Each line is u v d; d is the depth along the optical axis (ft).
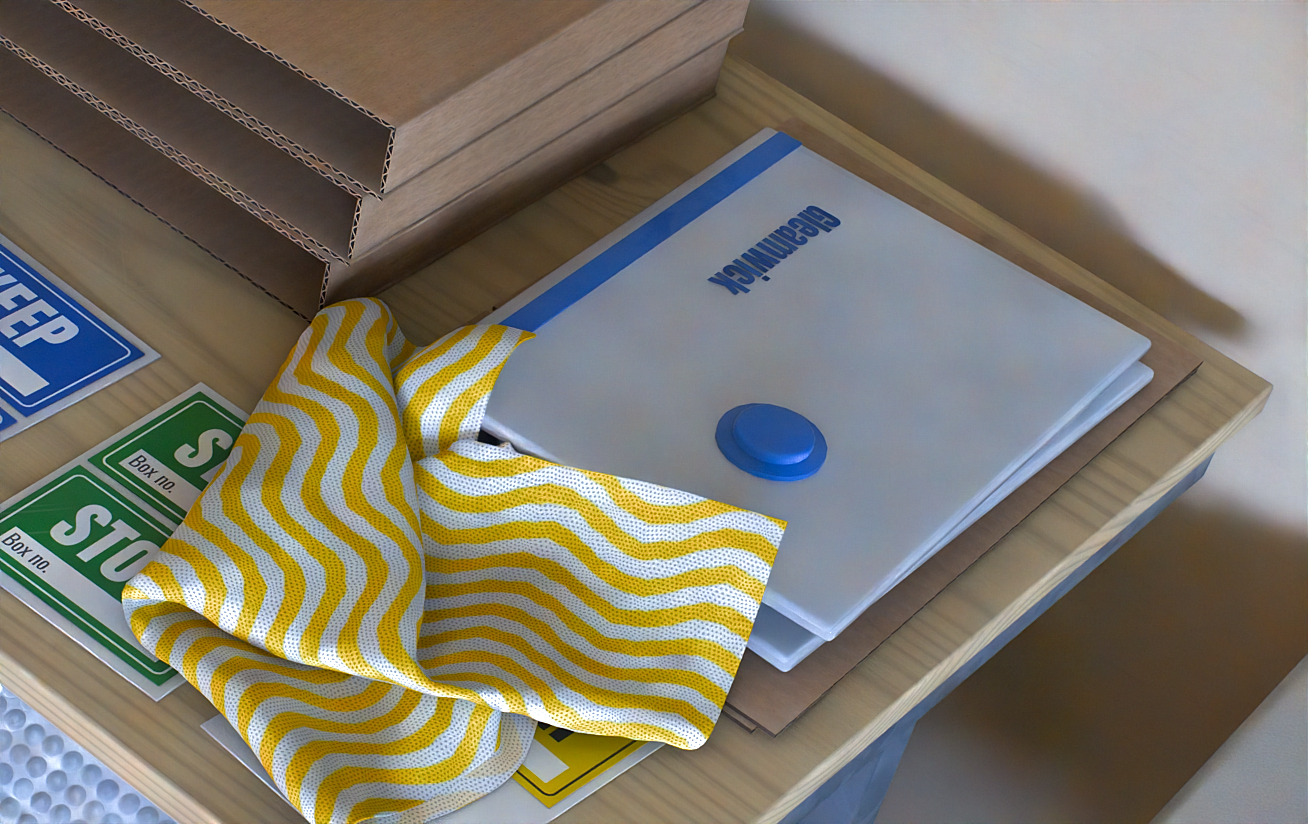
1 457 3.864
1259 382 4.437
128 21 4.120
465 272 4.286
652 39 4.376
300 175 4.155
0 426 3.894
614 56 4.267
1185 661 5.005
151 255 4.190
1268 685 4.918
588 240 4.386
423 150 3.972
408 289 4.238
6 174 4.255
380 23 4.020
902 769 5.570
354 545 3.735
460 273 4.283
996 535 4.073
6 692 4.692
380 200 3.957
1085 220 4.686
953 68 4.701
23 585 3.709
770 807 3.685
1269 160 4.422
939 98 4.747
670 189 4.506
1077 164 4.643
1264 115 4.389
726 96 4.696
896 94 4.797
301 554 3.717
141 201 4.255
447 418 3.929
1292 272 4.493
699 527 3.825
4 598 3.697
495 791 3.617
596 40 4.194
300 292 4.178
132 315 4.097
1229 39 4.363
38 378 3.969
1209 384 4.413
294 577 3.693
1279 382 4.607
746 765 3.725
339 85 3.909
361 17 4.022
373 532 3.749
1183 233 4.582
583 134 4.420
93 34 4.295
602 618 3.780
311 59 3.938
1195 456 4.312
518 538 3.861
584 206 4.440
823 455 3.990
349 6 4.035
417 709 3.641
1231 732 5.018
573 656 3.721
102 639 3.670
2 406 3.924
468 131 4.044
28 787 4.649
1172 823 4.165
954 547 4.041
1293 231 4.456
